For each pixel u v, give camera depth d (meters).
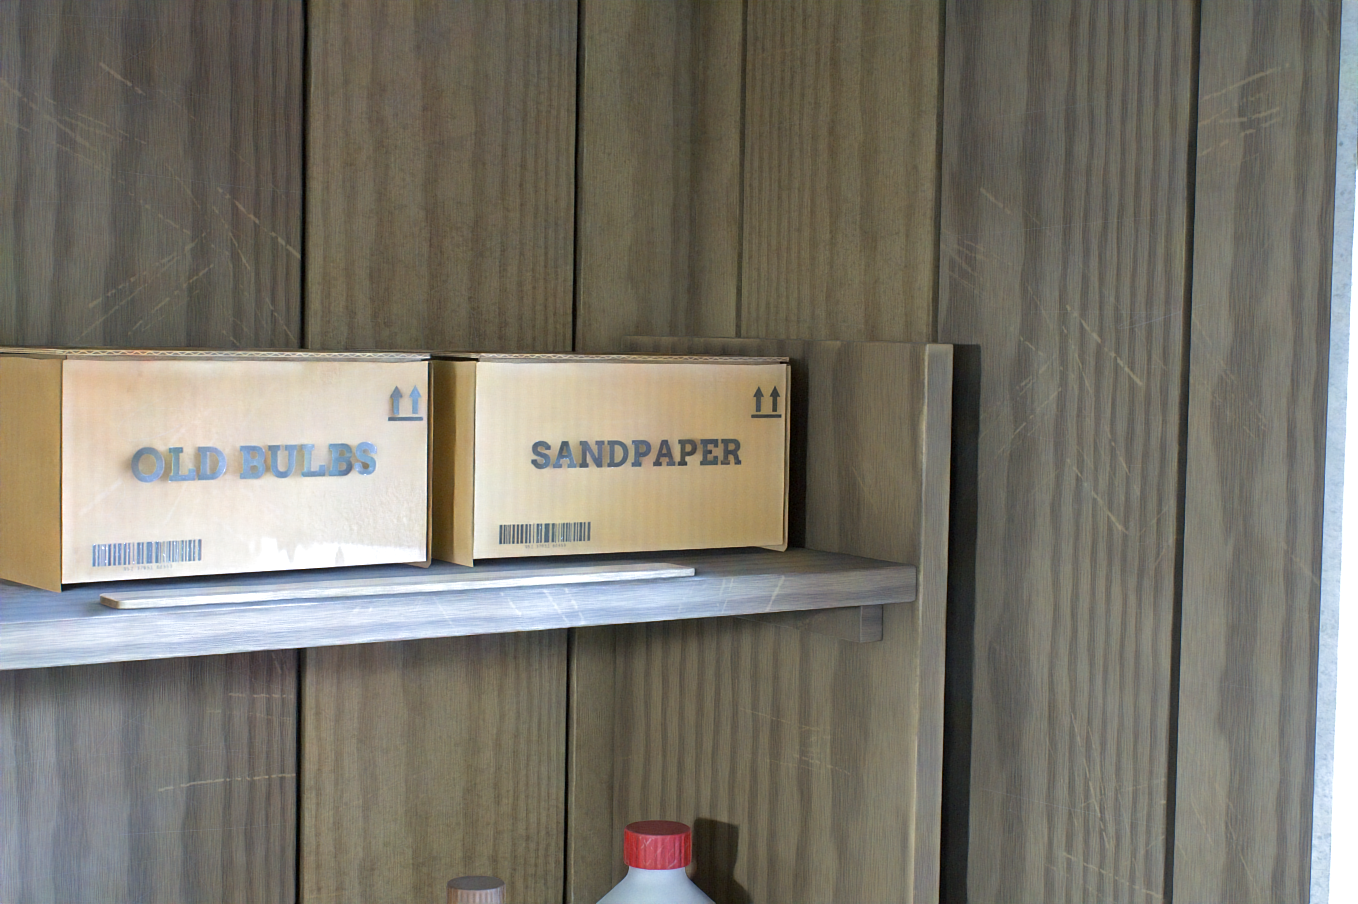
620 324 1.407
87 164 1.199
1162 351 1.101
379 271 1.306
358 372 1.072
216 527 1.028
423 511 1.101
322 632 0.965
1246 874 1.062
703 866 1.336
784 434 1.217
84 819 1.220
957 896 1.235
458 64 1.329
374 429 1.080
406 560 1.096
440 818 1.352
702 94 1.426
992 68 1.200
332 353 1.059
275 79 1.261
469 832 1.365
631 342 1.392
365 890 1.325
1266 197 1.045
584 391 1.146
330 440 1.064
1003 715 1.202
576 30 1.377
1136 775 1.121
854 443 1.209
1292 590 1.036
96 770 1.222
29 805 1.201
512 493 1.127
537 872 1.396
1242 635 1.062
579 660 1.404
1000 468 1.200
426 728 1.343
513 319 1.362
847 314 1.307
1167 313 1.098
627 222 1.406
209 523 1.025
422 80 1.316
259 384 1.038
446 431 1.135
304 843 1.301
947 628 1.238
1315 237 1.022
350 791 1.315
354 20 1.288
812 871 1.246
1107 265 1.131
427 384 1.098
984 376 1.210
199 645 0.932
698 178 1.432
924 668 1.170
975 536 1.218
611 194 1.397
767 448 1.211
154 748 1.241
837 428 1.221
